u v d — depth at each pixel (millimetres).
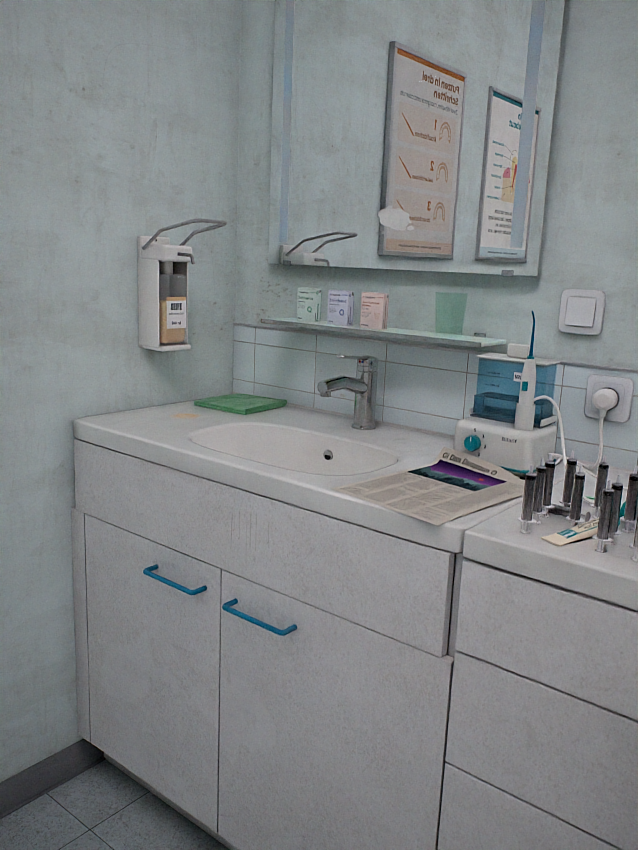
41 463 1578
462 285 1527
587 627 935
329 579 1197
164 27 1636
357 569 1157
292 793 1323
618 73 1286
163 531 1452
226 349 1941
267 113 1785
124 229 1641
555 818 1002
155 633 1515
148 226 1689
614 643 916
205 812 1492
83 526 1628
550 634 968
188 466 1376
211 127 1782
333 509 1170
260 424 1641
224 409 1748
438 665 1086
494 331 1496
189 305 1820
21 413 1523
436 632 1080
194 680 1455
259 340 1892
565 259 1387
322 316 1766
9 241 1445
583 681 949
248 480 1281
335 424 1658
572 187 1361
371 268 1660
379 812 1199
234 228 1893
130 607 1558
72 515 1649
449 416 1578
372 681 1170
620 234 1320
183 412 1718
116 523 1547
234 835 1444
